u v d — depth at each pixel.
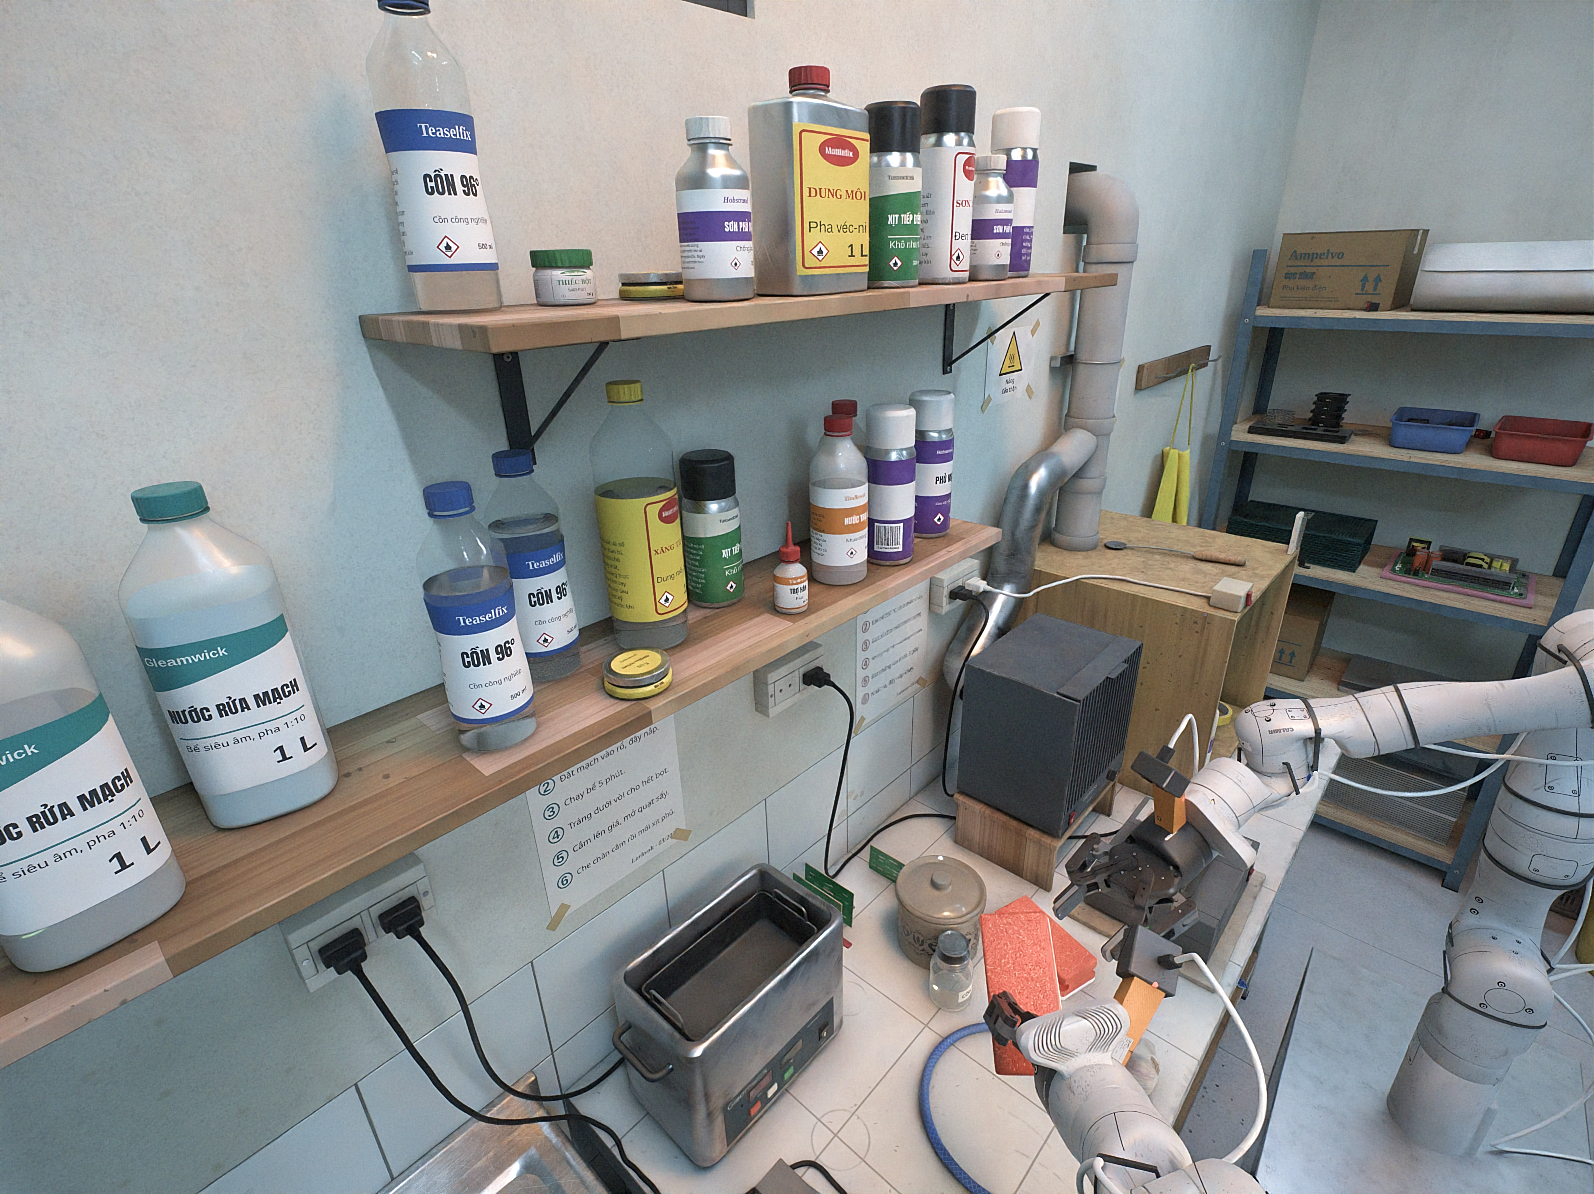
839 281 0.752
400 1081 0.837
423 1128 0.876
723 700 1.072
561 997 0.984
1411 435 2.122
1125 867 0.852
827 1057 1.063
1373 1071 1.123
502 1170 0.922
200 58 0.518
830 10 0.904
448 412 0.697
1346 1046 1.158
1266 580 1.482
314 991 0.742
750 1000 0.902
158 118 0.510
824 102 0.679
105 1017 0.618
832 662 1.244
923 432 1.043
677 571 0.785
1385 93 2.185
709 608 0.899
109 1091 0.634
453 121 0.556
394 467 0.675
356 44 0.579
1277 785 0.890
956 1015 1.116
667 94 0.777
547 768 0.633
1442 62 2.091
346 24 0.572
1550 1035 1.907
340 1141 0.801
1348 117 2.254
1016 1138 0.960
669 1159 0.947
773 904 1.079
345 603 0.673
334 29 0.567
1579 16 1.908
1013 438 1.507
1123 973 0.642
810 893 1.051
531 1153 0.939
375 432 0.657
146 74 0.501
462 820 0.587
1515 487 2.260
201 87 0.522
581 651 0.808
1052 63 1.276
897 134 0.776
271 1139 0.747
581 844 0.944
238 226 0.555
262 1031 0.714
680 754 1.036
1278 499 2.687
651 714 0.704
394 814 0.575
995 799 1.345
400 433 0.672
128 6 0.488
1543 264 1.821
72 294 0.502
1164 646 1.432
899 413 0.931
